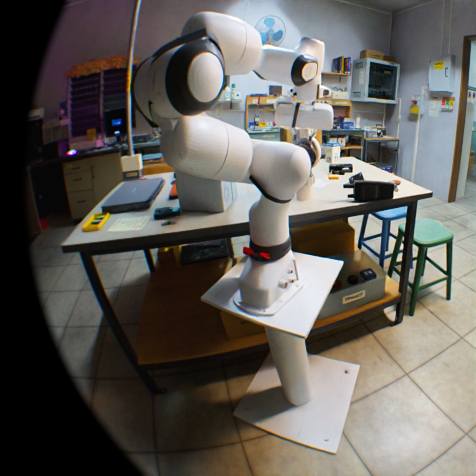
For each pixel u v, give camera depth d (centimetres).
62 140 119.4
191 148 33.8
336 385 93.3
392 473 57.7
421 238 140.2
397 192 112.1
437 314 145.1
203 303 98.7
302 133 85.8
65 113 135.7
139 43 191.3
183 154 32.9
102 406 34.8
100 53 156.2
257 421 68.1
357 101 402.4
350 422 77.7
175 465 35.4
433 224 159.0
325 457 61.3
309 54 65.7
